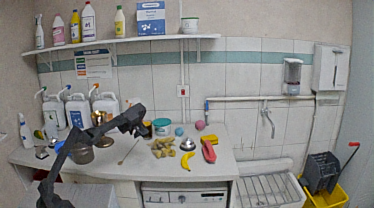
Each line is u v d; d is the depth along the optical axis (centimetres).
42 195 63.7
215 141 129.3
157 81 150.0
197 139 136.8
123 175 102.4
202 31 139.7
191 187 116.3
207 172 103.7
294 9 132.3
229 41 140.5
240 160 169.0
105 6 134.3
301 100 152.3
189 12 135.8
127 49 143.1
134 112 95.0
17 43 119.8
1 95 105.8
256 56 143.1
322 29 135.5
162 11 124.5
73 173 103.8
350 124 143.7
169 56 144.5
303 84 148.4
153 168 107.7
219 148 125.3
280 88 149.8
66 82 150.9
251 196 167.2
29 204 72.5
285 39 138.6
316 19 133.4
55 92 153.6
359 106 131.9
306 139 163.0
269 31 138.2
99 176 103.4
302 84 148.4
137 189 111.7
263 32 138.6
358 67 131.1
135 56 144.6
